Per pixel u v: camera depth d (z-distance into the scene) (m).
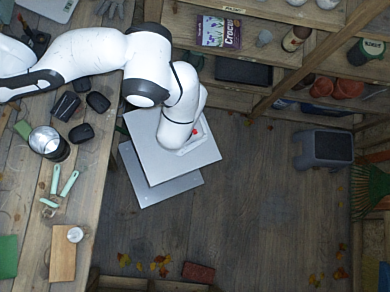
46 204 1.310
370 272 2.053
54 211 1.309
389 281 1.902
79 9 1.497
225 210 2.295
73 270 1.279
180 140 1.115
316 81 1.949
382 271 1.953
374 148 2.385
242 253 2.259
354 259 2.338
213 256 2.225
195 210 2.262
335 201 2.437
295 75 1.711
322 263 2.335
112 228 2.156
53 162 1.355
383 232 2.191
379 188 2.078
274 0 1.256
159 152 1.473
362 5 1.199
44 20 1.462
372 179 2.149
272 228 2.324
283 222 2.345
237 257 2.249
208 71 1.933
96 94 1.400
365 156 2.382
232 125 2.420
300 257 2.318
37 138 1.249
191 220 2.245
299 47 1.630
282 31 1.632
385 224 2.037
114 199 2.191
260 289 2.234
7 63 0.905
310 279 2.299
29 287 1.262
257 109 2.248
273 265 2.278
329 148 2.264
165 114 1.067
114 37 0.784
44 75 0.829
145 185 2.227
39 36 1.430
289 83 1.808
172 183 2.258
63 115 1.367
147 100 0.823
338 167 2.342
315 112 2.339
